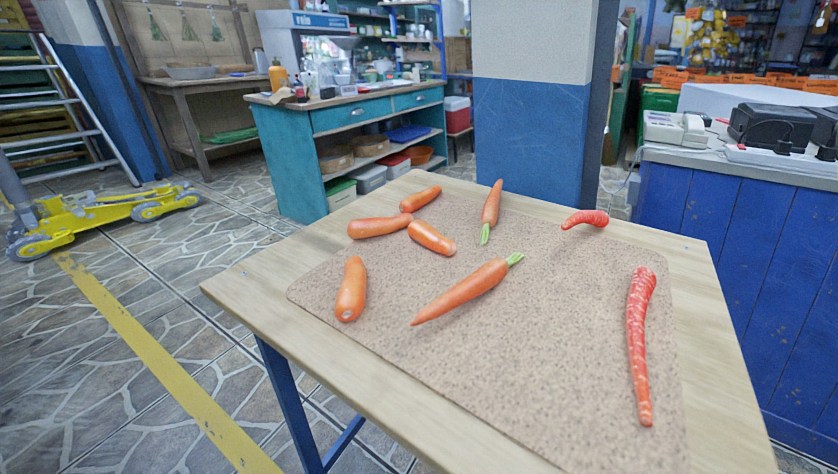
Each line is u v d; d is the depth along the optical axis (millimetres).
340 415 897
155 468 778
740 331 824
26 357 1036
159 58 2345
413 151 2669
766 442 280
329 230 574
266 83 2560
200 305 1252
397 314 397
